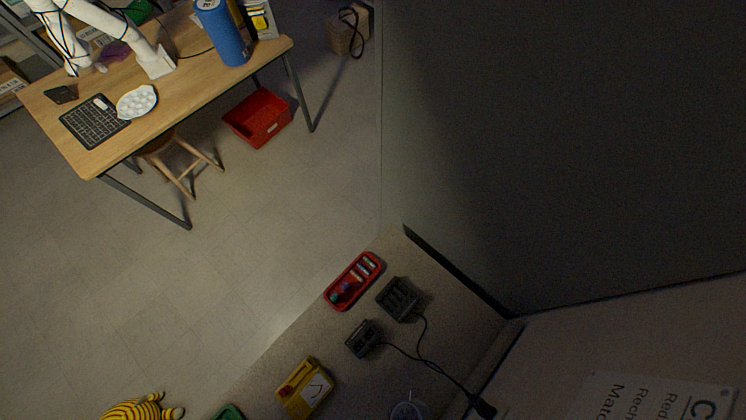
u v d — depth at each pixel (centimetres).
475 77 41.6
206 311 177.3
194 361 166.4
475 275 92.2
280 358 84.5
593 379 43.5
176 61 155.9
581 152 38.2
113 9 122.9
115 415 137.2
